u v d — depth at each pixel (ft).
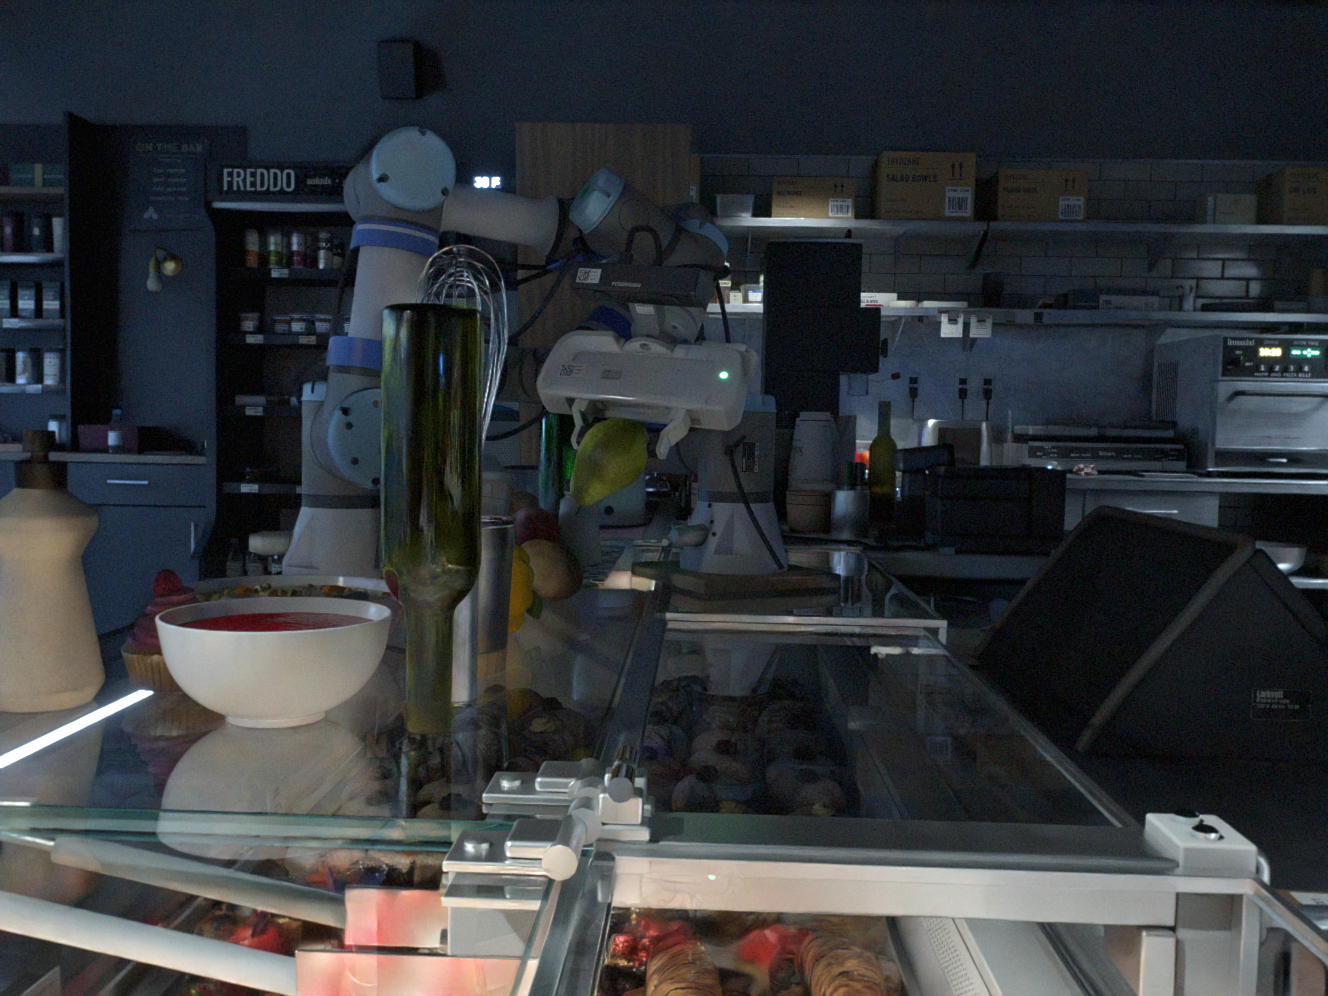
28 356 16.199
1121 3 16.054
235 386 15.469
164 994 3.220
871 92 16.253
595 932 1.566
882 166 15.360
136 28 16.598
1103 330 16.303
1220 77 16.059
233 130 16.582
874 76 16.239
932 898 1.787
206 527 14.888
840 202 15.437
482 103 16.469
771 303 9.818
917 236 16.050
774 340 9.835
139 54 16.617
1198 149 16.126
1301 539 16.376
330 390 3.628
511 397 4.547
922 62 16.203
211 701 2.337
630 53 16.350
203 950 1.745
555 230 4.129
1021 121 16.197
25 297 16.129
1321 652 3.325
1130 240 16.017
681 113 16.370
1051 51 16.127
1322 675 3.329
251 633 2.261
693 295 3.575
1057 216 15.358
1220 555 3.441
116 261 16.754
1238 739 3.349
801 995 2.830
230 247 15.203
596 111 16.414
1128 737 3.361
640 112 16.391
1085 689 3.584
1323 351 14.003
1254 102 16.061
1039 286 16.316
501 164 14.263
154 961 1.744
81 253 16.303
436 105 16.496
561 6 16.350
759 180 16.384
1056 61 16.132
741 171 16.387
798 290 9.803
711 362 3.738
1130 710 3.356
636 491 7.557
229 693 2.303
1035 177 15.341
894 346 16.241
